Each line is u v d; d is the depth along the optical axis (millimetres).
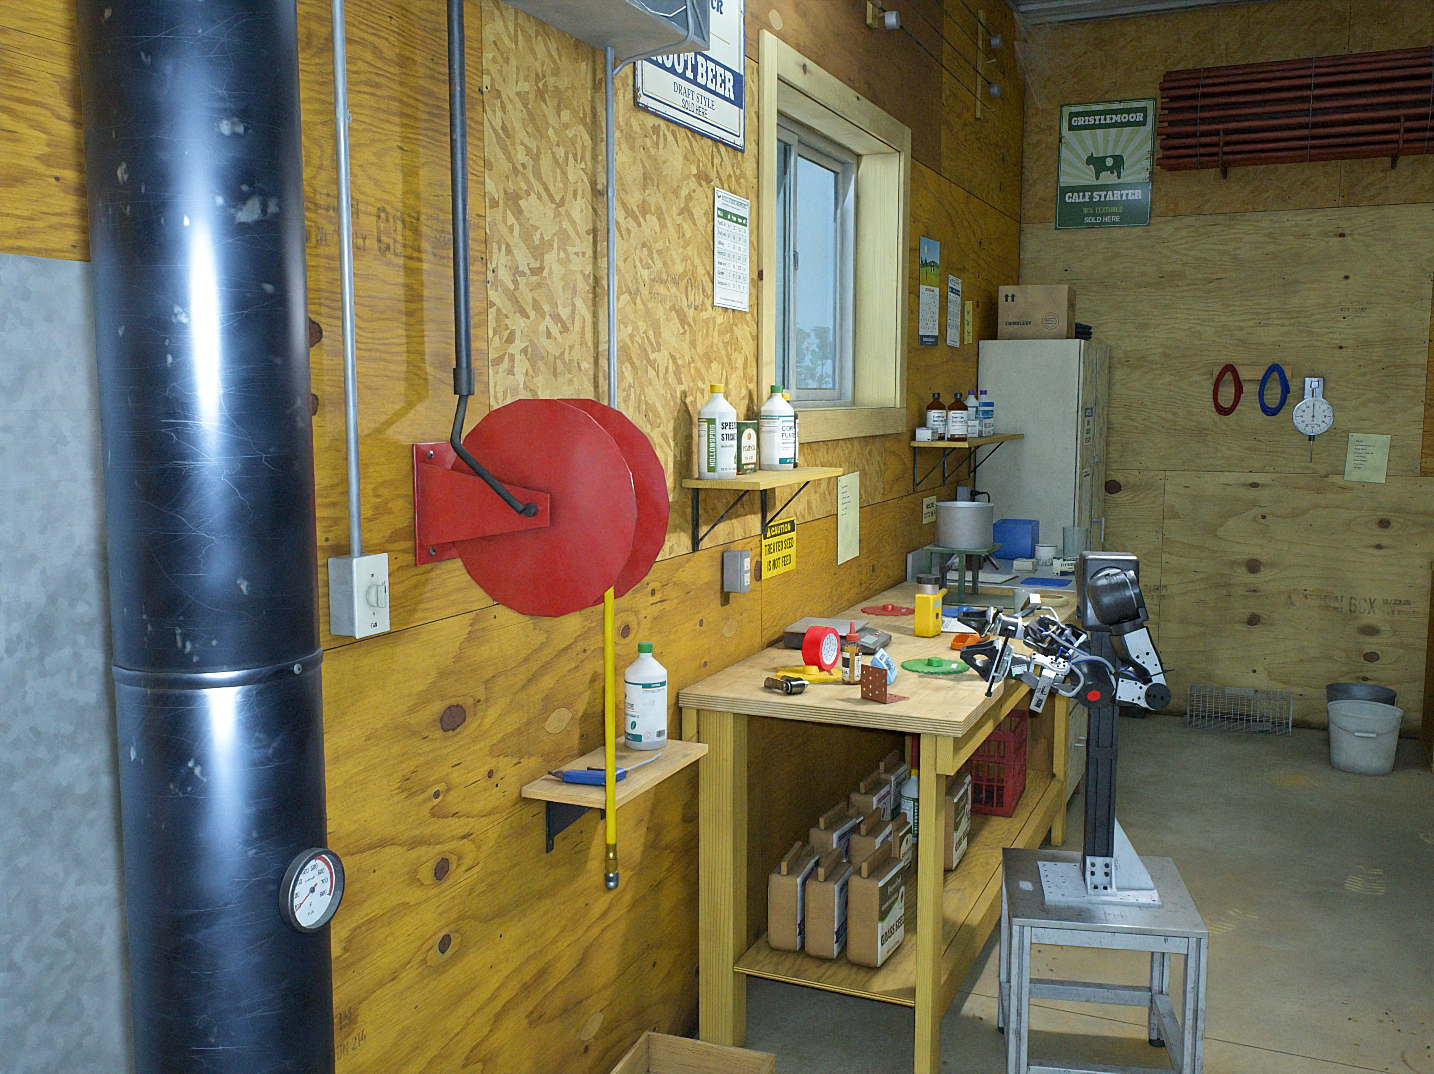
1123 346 6381
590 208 2585
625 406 2762
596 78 2582
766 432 3345
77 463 1487
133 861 980
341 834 1987
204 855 960
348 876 2008
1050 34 6361
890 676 3125
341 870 1027
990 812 4201
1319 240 5985
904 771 4051
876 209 4572
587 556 2017
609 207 2602
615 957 2847
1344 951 3749
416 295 2091
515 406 2040
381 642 2053
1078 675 2721
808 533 3860
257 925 981
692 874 3205
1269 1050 3192
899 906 3170
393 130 2019
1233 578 6293
